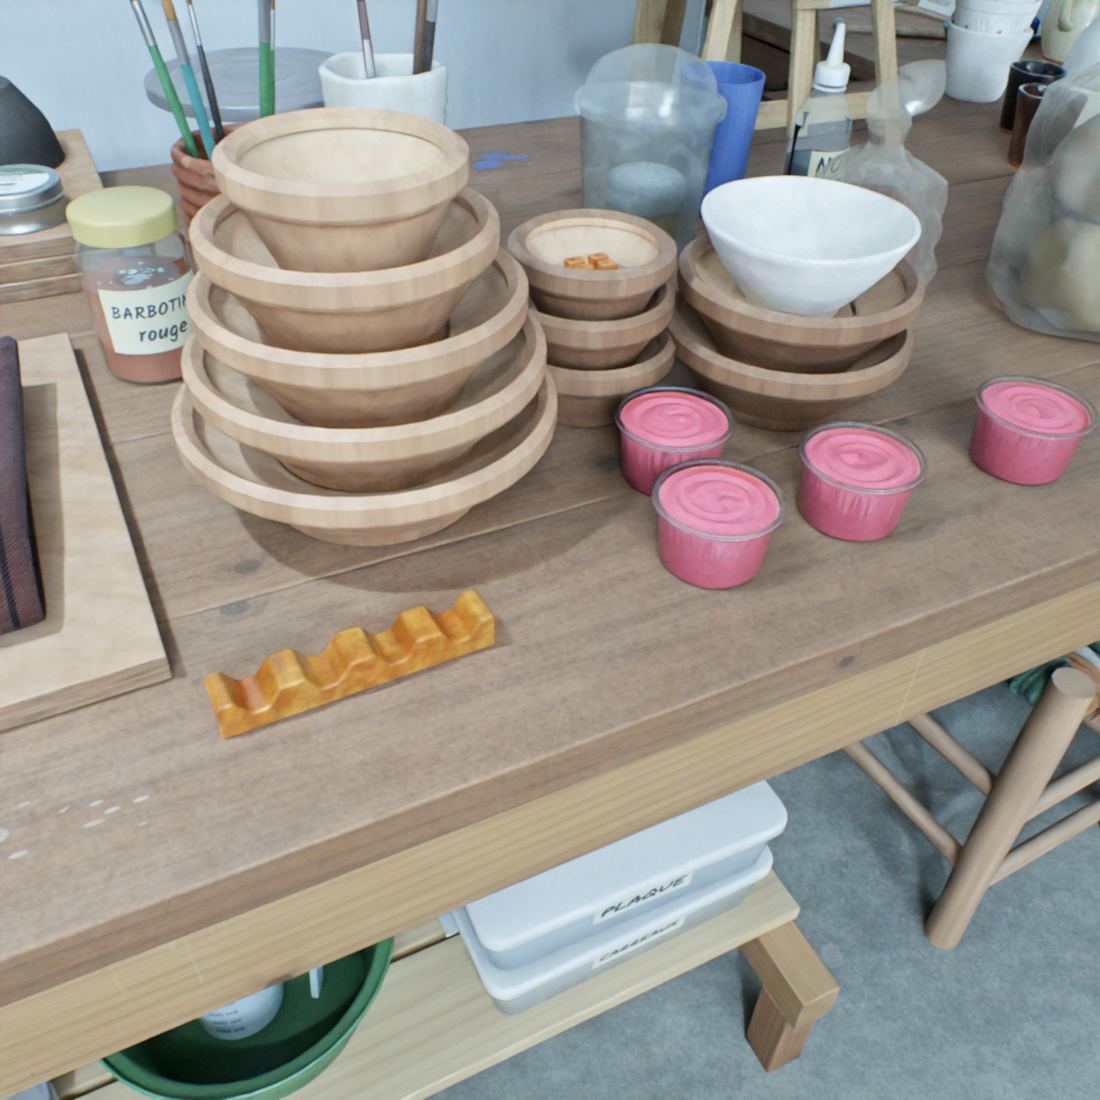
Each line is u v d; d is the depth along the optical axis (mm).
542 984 878
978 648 681
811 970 987
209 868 409
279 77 902
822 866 1282
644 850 881
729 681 498
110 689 474
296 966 538
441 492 506
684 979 1161
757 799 927
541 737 467
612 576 556
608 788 573
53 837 417
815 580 559
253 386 556
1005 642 695
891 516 574
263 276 454
